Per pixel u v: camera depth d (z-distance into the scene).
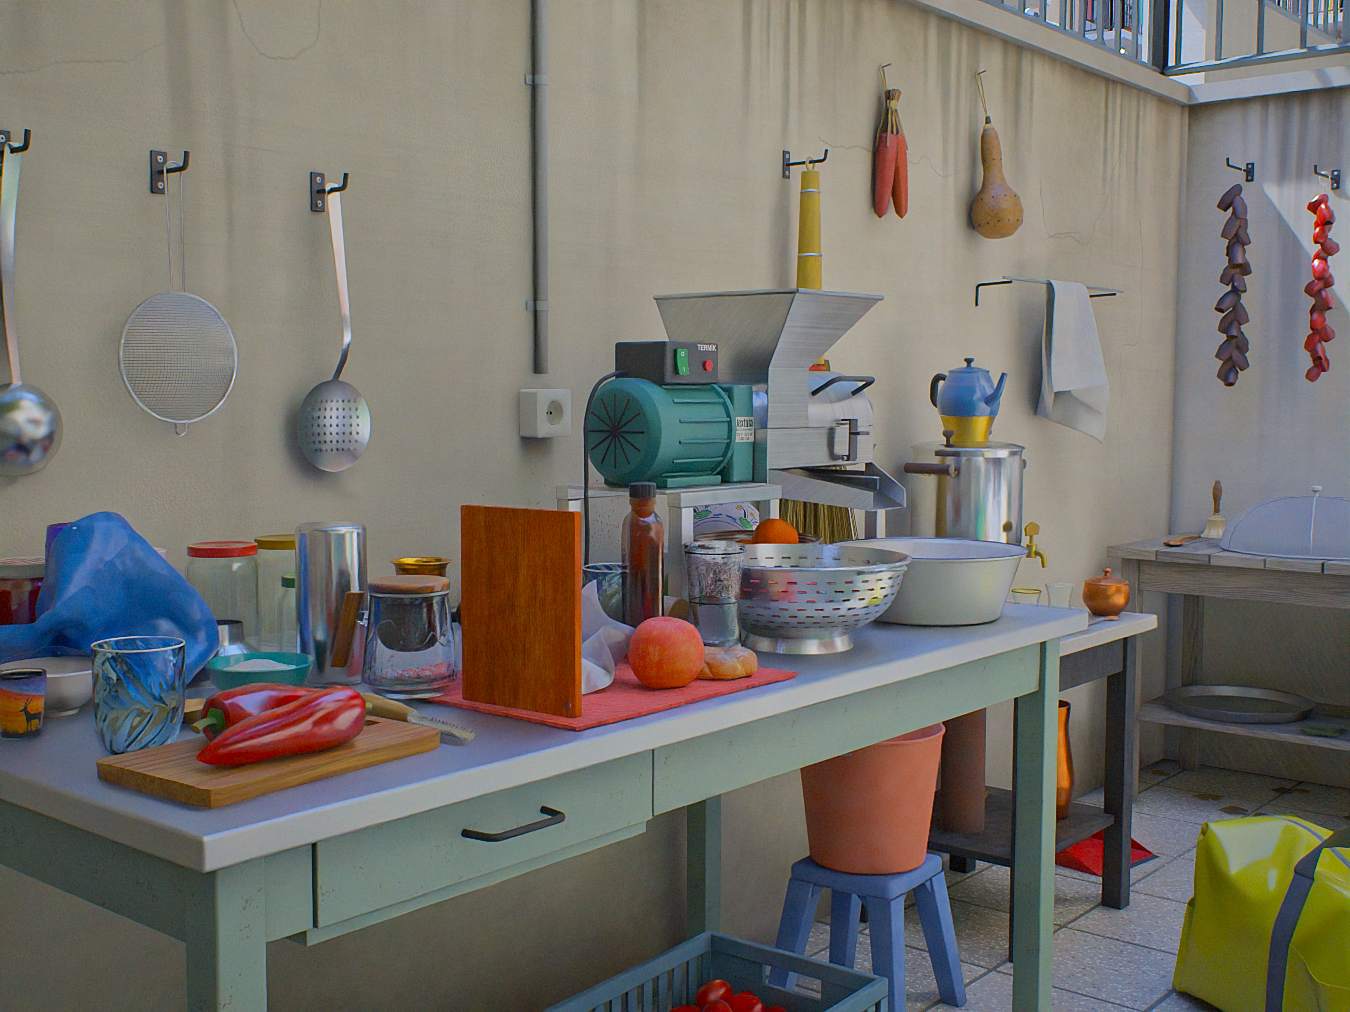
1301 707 4.040
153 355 1.890
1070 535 3.920
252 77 1.978
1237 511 4.295
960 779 3.026
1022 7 3.820
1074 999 2.707
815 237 2.842
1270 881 2.516
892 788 2.520
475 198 2.286
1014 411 3.648
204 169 1.931
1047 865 2.258
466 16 2.253
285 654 1.613
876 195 3.100
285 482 2.051
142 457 1.886
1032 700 2.238
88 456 1.831
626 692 1.616
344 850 1.255
